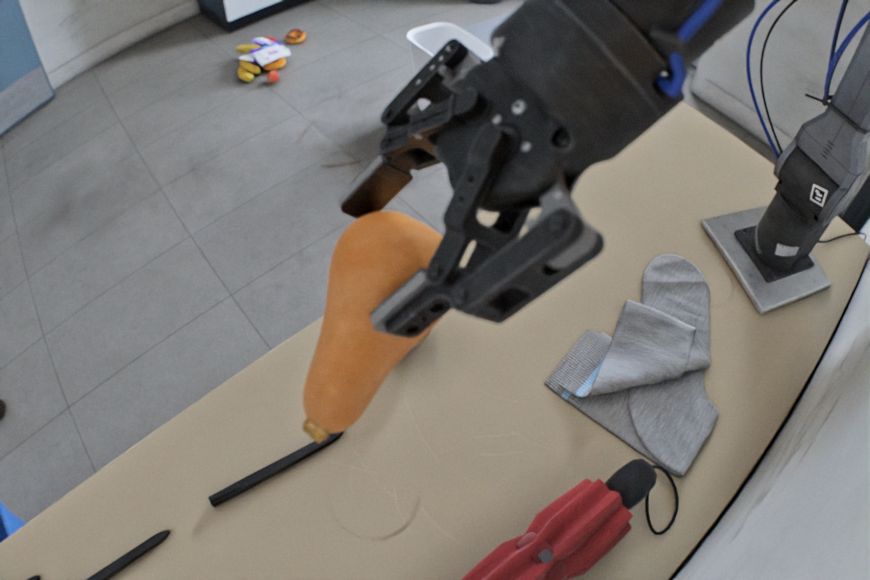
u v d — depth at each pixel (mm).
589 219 613
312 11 2536
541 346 516
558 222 190
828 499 232
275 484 431
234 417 464
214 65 2238
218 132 1938
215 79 2165
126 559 370
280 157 1847
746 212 622
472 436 463
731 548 326
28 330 1402
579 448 457
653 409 474
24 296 1477
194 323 1448
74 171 1833
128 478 421
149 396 1310
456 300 213
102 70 2297
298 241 1626
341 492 430
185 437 449
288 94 2076
